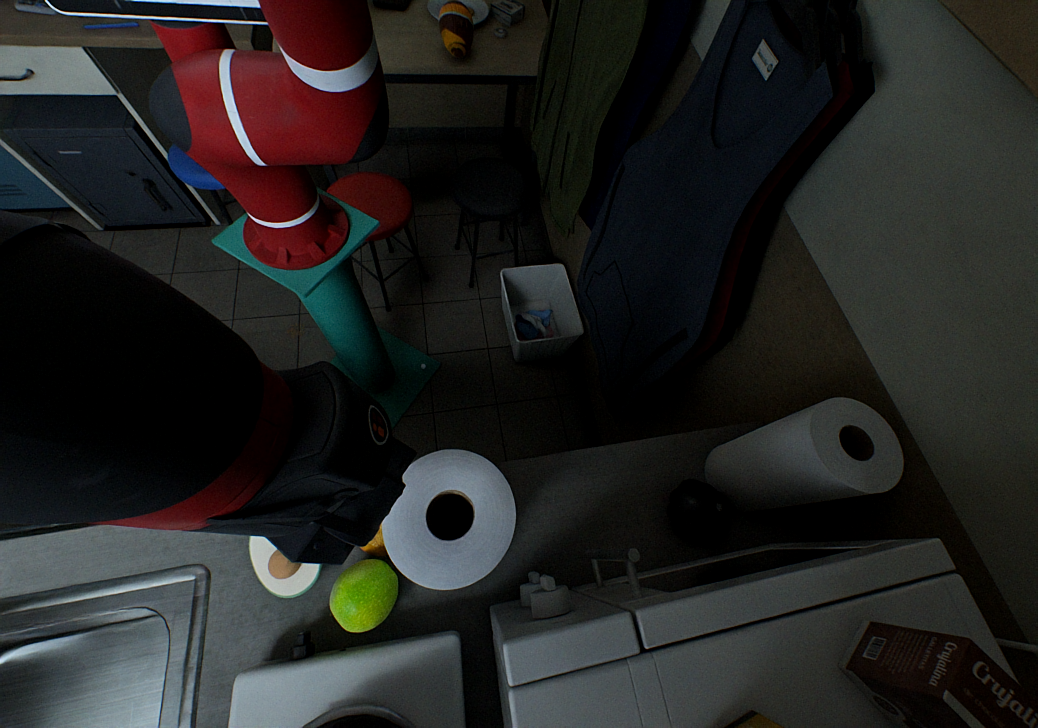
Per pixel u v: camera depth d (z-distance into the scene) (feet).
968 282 1.379
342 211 2.951
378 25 4.336
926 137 1.447
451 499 1.484
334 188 4.587
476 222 5.038
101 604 1.656
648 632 1.106
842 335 1.837
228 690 1.601
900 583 1.243
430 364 5.404
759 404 2.381
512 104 6.609
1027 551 1.312
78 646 1.977
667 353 2.631
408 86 6.316
